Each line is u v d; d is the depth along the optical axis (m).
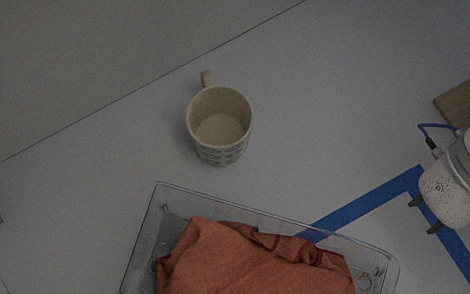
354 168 1.131
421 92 1.153
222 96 1.106
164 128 1.157
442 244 1.100
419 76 1.158
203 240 1.015
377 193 1.121
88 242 1.123
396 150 1.134
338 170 1.131
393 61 1.166
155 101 1.167
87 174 1.146
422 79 1.157
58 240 1.125
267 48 1.179
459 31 1.172
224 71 1.174
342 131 1.144
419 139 1.136
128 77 1.130
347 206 1.118
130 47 1.065
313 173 1.132
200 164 1.142
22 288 1.112
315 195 1.124
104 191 1.139
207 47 1.170
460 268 1.091
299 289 1.060
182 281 1.038
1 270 1.119
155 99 1.168
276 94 1.162
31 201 1.140
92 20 0.971
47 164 1.152
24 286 1.112
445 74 1.157
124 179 1.142
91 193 1.139
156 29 1.059
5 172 1.152
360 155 1.135
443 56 1.164
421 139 1.136
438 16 1.179
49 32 0.948
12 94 1.022
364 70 1.164
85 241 1.123
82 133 1.161
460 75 1.156
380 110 1.149
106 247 1.120
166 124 1.158
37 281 1.113
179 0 1.028
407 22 1.179
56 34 0.959
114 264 1.114
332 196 1.123
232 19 1.136
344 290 1.064
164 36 1.084
